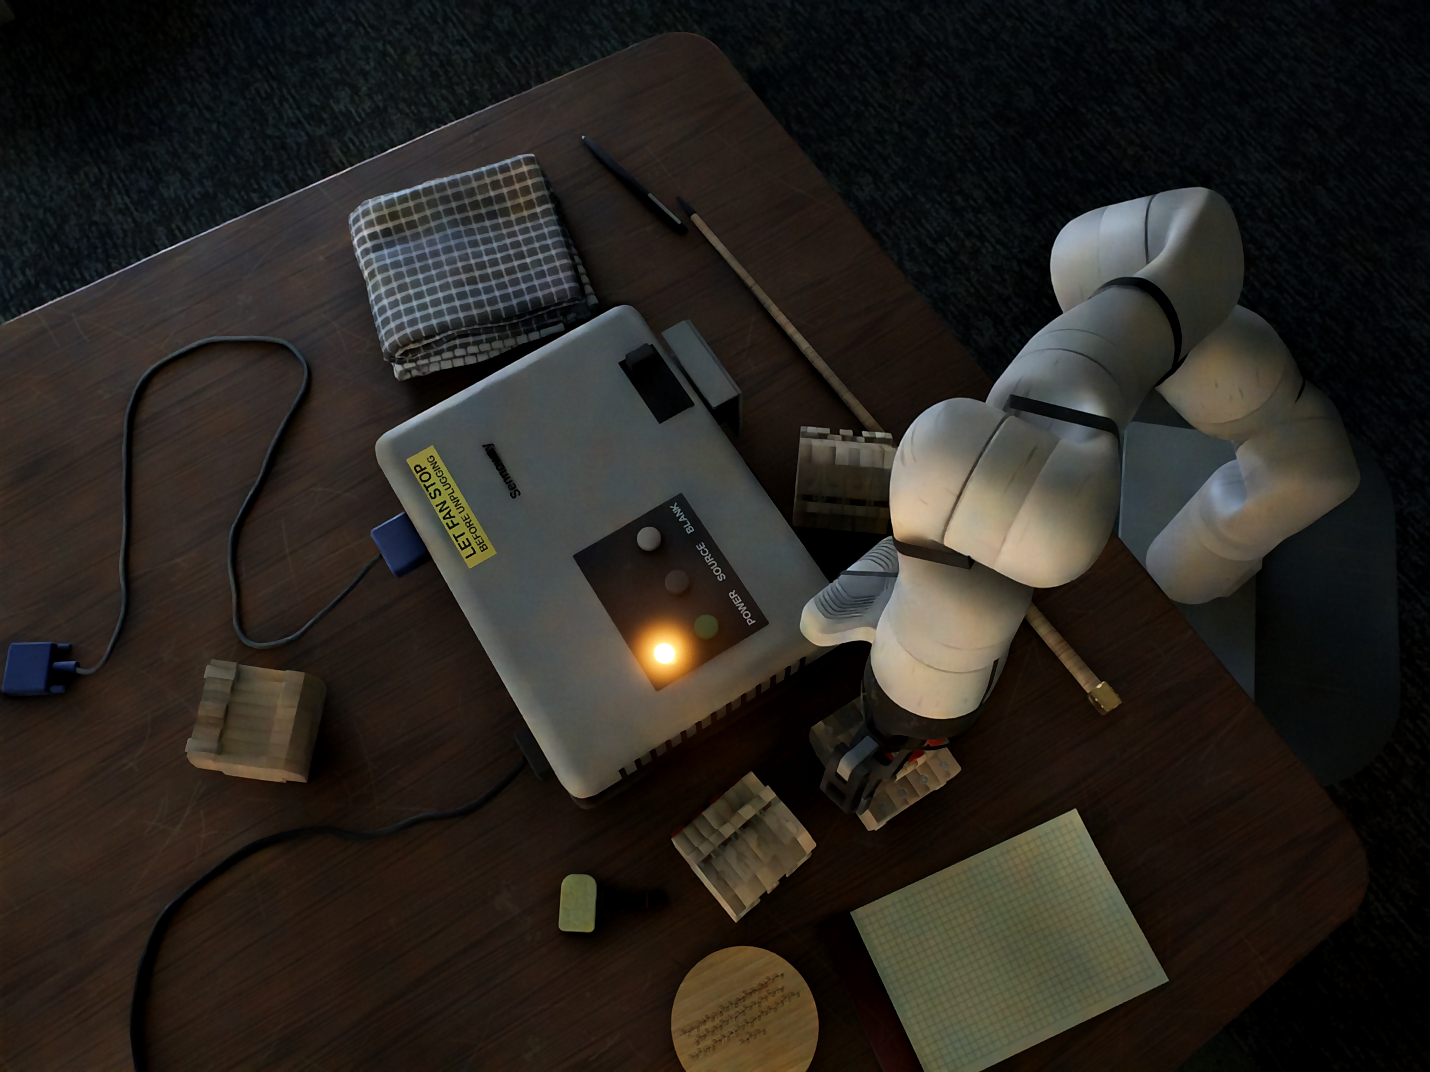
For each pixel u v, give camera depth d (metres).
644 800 0.893
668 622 0.831
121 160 2.067
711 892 0.861
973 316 1.869
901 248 1.921
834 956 0.842
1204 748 0.885
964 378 1.005
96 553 0.989
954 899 0.852
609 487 0.871
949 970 0.835
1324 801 0.867
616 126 1.118
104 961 0.872
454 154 1.117
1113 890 0.849
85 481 1.014
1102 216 0.795
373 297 0.993
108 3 2.199
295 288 1.072
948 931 0.845
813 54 2.071
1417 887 1.536
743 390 1.012
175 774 0.919
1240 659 1.342
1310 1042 1.478
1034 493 0.547
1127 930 0.839
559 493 0.872
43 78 2.143
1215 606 1.366
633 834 0.884
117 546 0.990
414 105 2.077
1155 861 0.858
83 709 0.941
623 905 0.854
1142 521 1.407
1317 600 1.372
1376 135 1.950
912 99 2.025
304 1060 0.840
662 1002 0.842
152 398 1.039
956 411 0.569
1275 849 0.857
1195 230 0.735
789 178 1.087
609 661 0.824
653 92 1.130
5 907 0.889
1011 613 0.626
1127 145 1.969
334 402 1.028
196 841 0.900
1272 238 1.891
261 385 1.038
